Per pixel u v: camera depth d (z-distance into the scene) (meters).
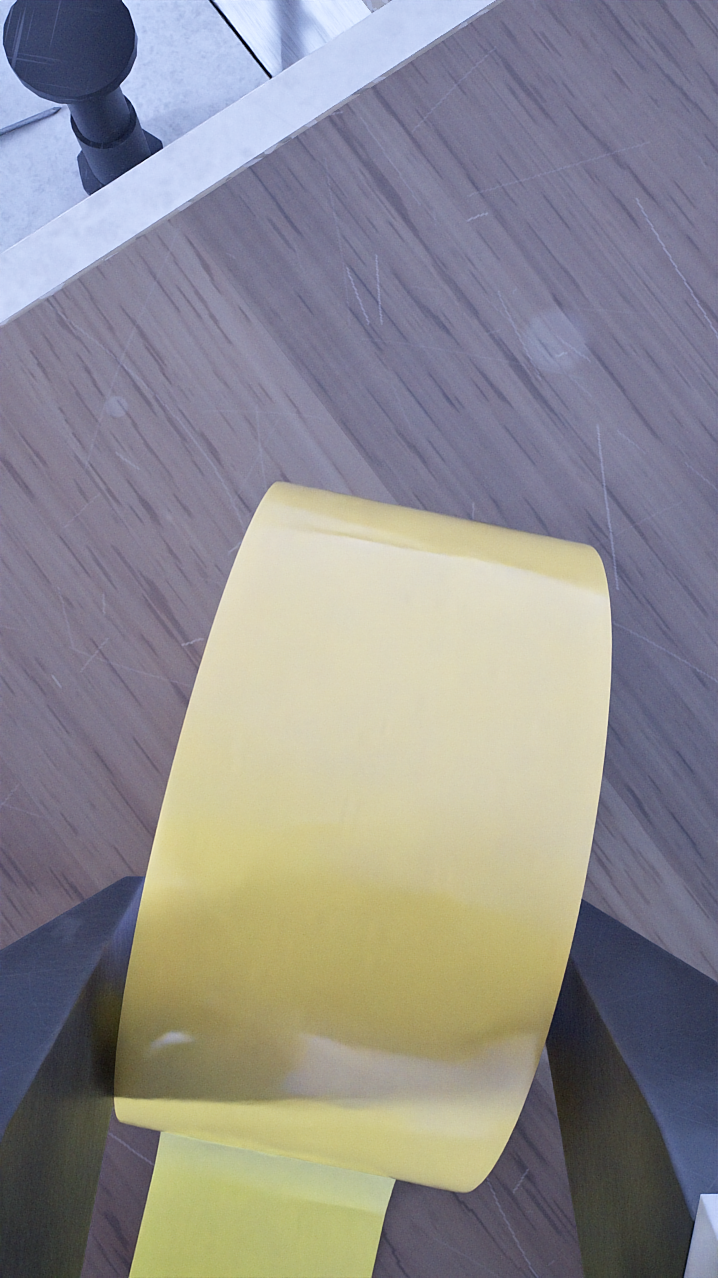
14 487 0.190
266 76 0.606
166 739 0.187
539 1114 0.184
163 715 0.188
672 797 0.188
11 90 0.604
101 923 0.114
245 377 0.192
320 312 0.193
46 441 0.190
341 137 0.195
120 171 0.570
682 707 0.189
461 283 0.193
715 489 0.192
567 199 0.195
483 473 0.191
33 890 0.185
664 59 0.197
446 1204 0.183
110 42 0.481
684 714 0.189
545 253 0.194
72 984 0.099
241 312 0.192
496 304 0.193
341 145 0.195
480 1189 0.183
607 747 0.189
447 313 0.193
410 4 0.234
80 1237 0.098
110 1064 0.110
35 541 0.189
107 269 0.193
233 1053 0.105
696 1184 0.072
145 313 0.192
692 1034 0.090
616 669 0.189
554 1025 0.114
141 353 0.192
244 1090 0.107
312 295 0.193
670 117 0.196
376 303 0.193
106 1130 0.108
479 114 0.196
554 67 0.196
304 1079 0.105
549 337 0.193
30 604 0.188
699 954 0.187
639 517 0.191
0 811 0.186
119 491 0.190
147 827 0.186
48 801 0.186
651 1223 0.078
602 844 0.187
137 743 0.187
